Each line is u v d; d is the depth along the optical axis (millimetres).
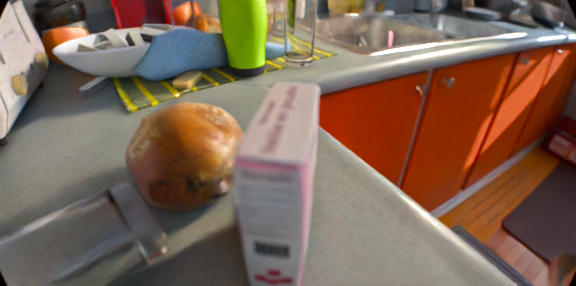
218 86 411
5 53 281
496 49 687
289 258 122
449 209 1277
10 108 274
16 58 312
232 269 163
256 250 123
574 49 1319
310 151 108
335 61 512
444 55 582
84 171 241
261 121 122
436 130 811
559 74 1298
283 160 97
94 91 394
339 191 219
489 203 1306
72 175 236
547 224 1151
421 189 976
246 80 431
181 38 395
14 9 334
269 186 99
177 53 400
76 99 385
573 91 1751
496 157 1295
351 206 205
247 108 347
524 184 1412
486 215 1241
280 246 117
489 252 1062
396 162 783
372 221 193
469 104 844
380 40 983
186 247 175
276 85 158
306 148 103
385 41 964
